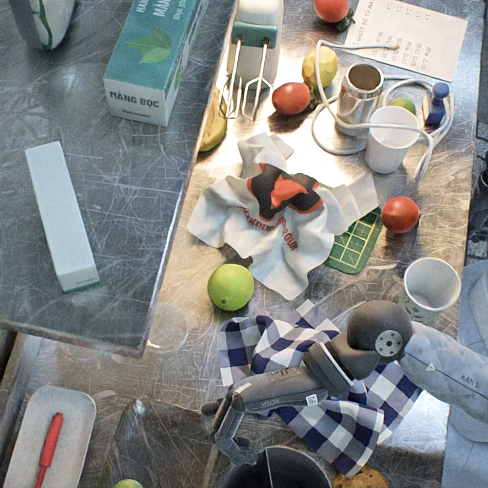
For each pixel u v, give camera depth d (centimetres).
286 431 110.2
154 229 60.3
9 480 105.8
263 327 113.1
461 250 122.4
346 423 109.5
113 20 69.0
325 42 134.0
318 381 86.2
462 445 177.3
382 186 127.0
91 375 113.2
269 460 101.2
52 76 66.3
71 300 57.8
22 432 108.5
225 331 115.1
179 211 61.7
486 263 166.2
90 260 55.4
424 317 110.7
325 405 108.0
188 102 65.3
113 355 114.5
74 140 63.6
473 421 168.6
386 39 139.5
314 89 130.7
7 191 61.6
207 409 93.8
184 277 119.8
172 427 109.9
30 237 59.9
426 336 86.6
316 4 136.5
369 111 124.2
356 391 108.2
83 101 65.3
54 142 59.5
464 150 130.1
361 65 122.5
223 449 87.9
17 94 65.5
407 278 112.1
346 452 108.2
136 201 61.3
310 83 131.9
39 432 109.3
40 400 110.9
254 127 131.4
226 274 112.9
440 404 112.0
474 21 142.0
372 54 138.0
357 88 129.0
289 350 109.1
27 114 64.6
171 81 61.7
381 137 128.8
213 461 107.6
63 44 67.8
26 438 108.6
